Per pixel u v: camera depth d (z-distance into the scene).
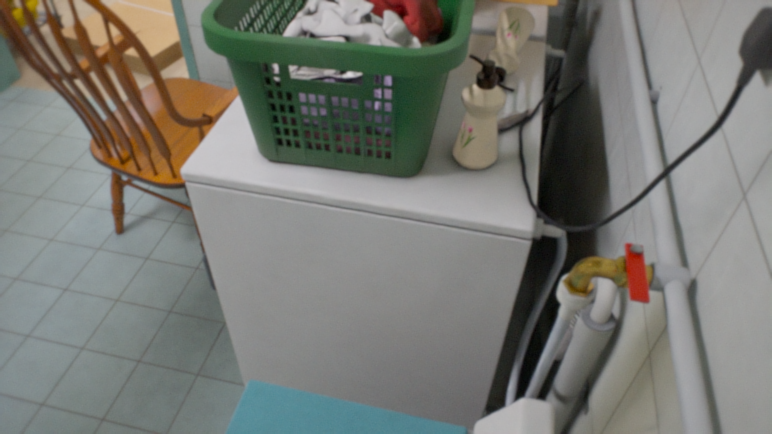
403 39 0.884
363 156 0.881
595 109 1.317
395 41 0.872
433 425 0.810
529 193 0.877
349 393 1.283
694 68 0.695
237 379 1.764
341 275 1.005
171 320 1.920
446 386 1.170
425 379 1.170
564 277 0.626
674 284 0.563
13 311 1.939
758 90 0.516
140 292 2.004
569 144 1.635
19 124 2.725
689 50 0.725
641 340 0.718
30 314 1.931
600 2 1.515
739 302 0.483
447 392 1.185
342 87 0.786
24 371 1.776
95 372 1.776
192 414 1.680
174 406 1.698
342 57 0.725
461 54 0.744
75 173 2.468
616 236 0.929
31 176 2.450
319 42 0.727
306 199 0.896
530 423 0.700
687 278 0.565
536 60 1.190
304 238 0.961
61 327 1.895
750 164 0.506
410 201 0.870
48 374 1.769
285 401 0.834
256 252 1.016
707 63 0.654
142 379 1.761
